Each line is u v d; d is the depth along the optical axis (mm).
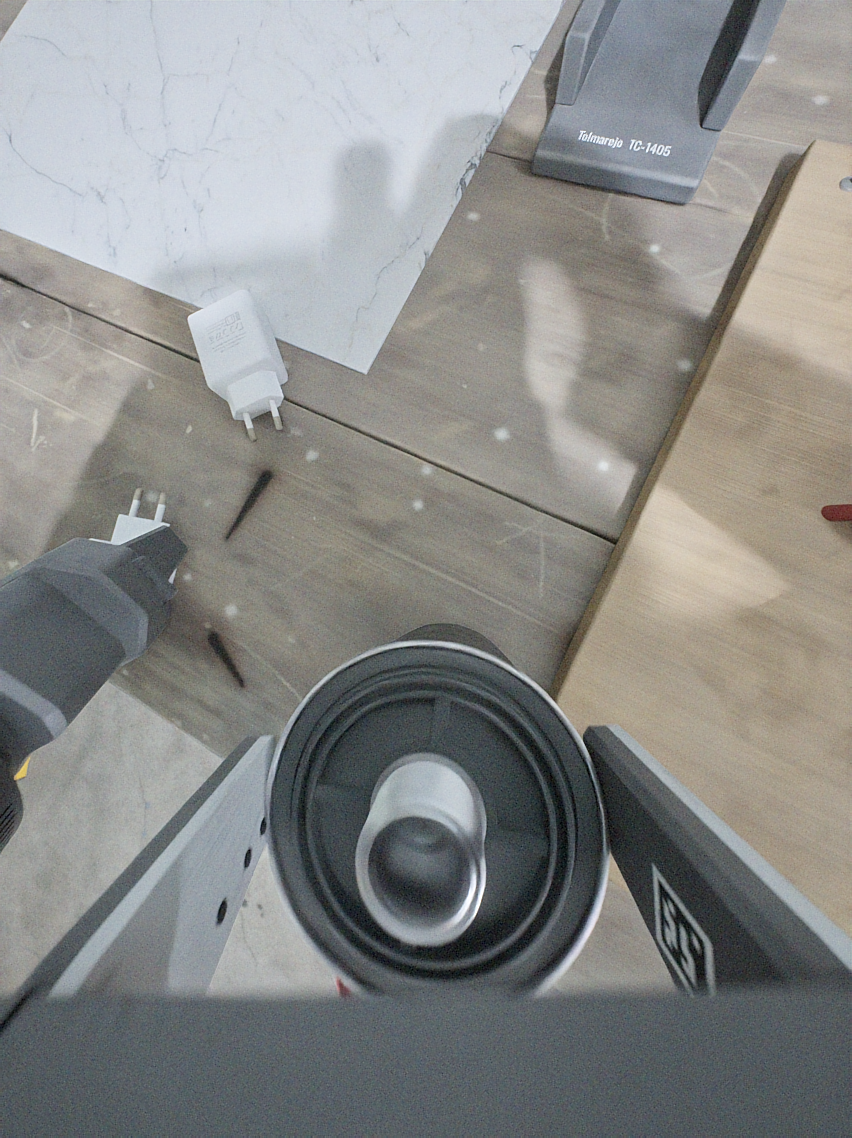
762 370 187
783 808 159
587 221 231
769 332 189
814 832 157
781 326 189
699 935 53
